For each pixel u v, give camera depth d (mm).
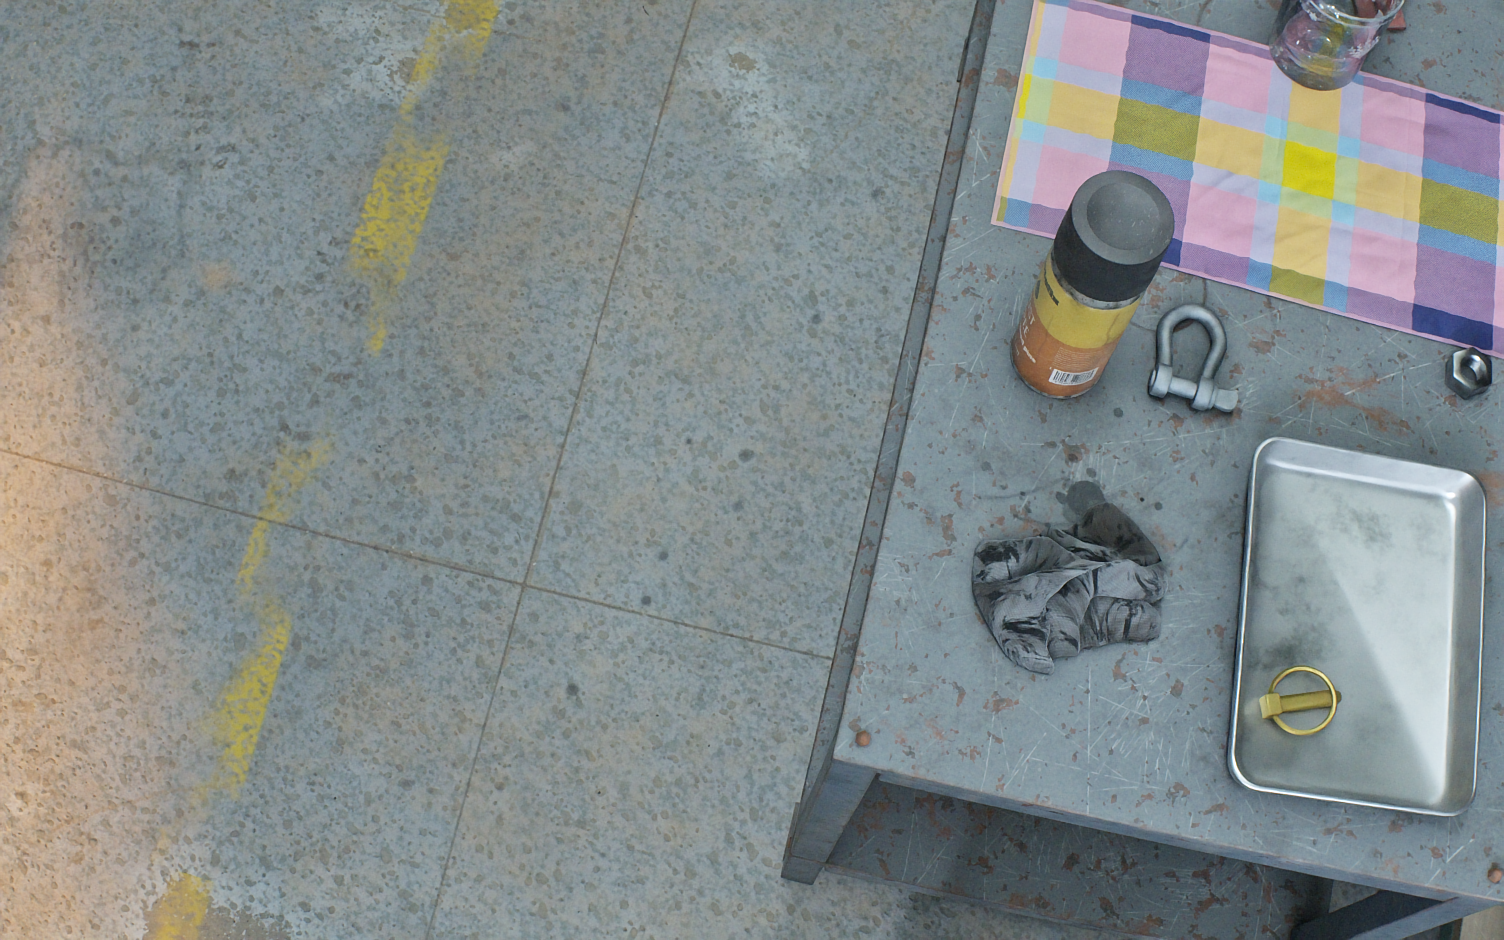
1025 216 1334
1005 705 1206
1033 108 1366
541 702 1717
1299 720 1209
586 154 1923
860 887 1673
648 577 1766
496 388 1825
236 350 1824
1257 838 1183
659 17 1988
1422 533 1261
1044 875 1556
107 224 1865
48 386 1798
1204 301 1319
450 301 1855
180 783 1668
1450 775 1197
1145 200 1117
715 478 1805
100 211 1870
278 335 1832
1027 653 1204
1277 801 1193
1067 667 1218
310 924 1630
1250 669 1220
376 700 1708
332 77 1940
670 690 1728
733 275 1883
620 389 1832
